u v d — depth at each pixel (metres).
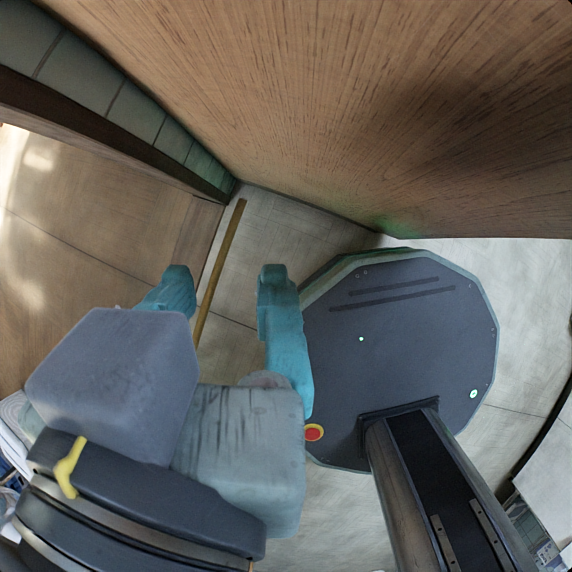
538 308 0.692
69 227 0.751
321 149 0.268
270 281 0.154
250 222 0.717
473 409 0.485
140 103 0.227
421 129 0.146
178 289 0.150
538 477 0.582
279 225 0.714
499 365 0.731
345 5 0.066
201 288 0.750
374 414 0.489
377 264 0.455
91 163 0.714
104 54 0.129
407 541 0.200
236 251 0.730
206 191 0.530
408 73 0.098
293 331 0.117
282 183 0.534
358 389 0.490
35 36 0.058
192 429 0.055
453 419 0.491
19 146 0.714
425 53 0.077
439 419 0.427
